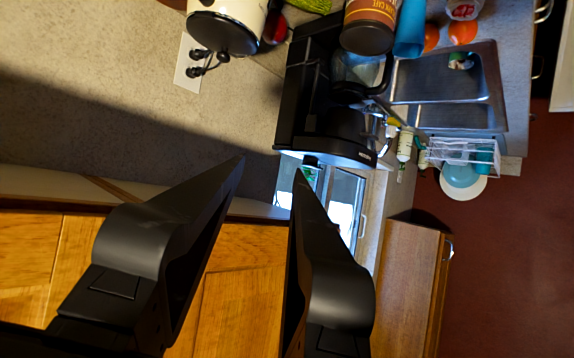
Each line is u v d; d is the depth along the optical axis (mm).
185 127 695
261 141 891
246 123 839
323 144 656
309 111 709
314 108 775
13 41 459
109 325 68
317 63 713
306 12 727
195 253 116
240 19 404
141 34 598
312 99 709
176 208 96
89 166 551
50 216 256
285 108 767
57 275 264
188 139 704
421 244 1573
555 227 1574
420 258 1566
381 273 1700
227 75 772
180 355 371
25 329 67
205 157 746
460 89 1043
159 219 82
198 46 695
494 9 581
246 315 457
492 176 1635
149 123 629
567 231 1542
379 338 1653
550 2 890
